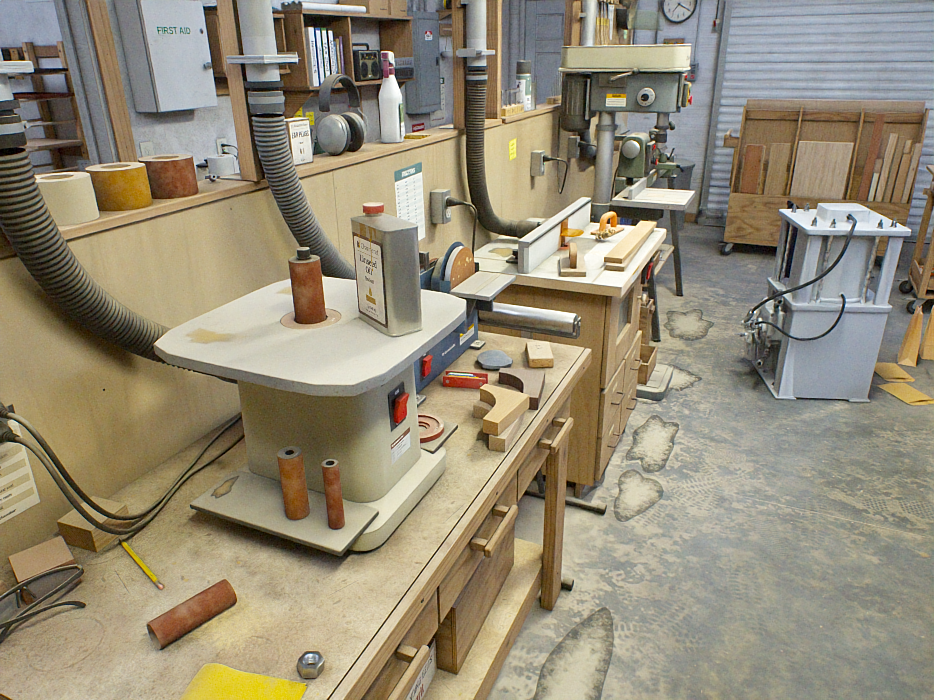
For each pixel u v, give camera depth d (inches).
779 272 139.16
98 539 44.16
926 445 117.58
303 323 44.49
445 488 50.16
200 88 127.23
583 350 72.64
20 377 42.43
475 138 91.25
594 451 100.50
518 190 116.74
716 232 252.17
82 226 44.29
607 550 94.26
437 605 47.31
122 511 45.74
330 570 42.44
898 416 126.79
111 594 40.82
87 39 112.12
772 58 234.45
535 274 91.72
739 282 199.09
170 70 120.59
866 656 77.42
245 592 40.81
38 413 43.88
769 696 72.86
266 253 61.23
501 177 108.83
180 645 37.24
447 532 45.61
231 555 43.82
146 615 39.26
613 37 157.38
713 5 236.87
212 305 56.23
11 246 40.37
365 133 73.24
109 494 49.85
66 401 45.55
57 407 45.02
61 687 34.88
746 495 105.29
